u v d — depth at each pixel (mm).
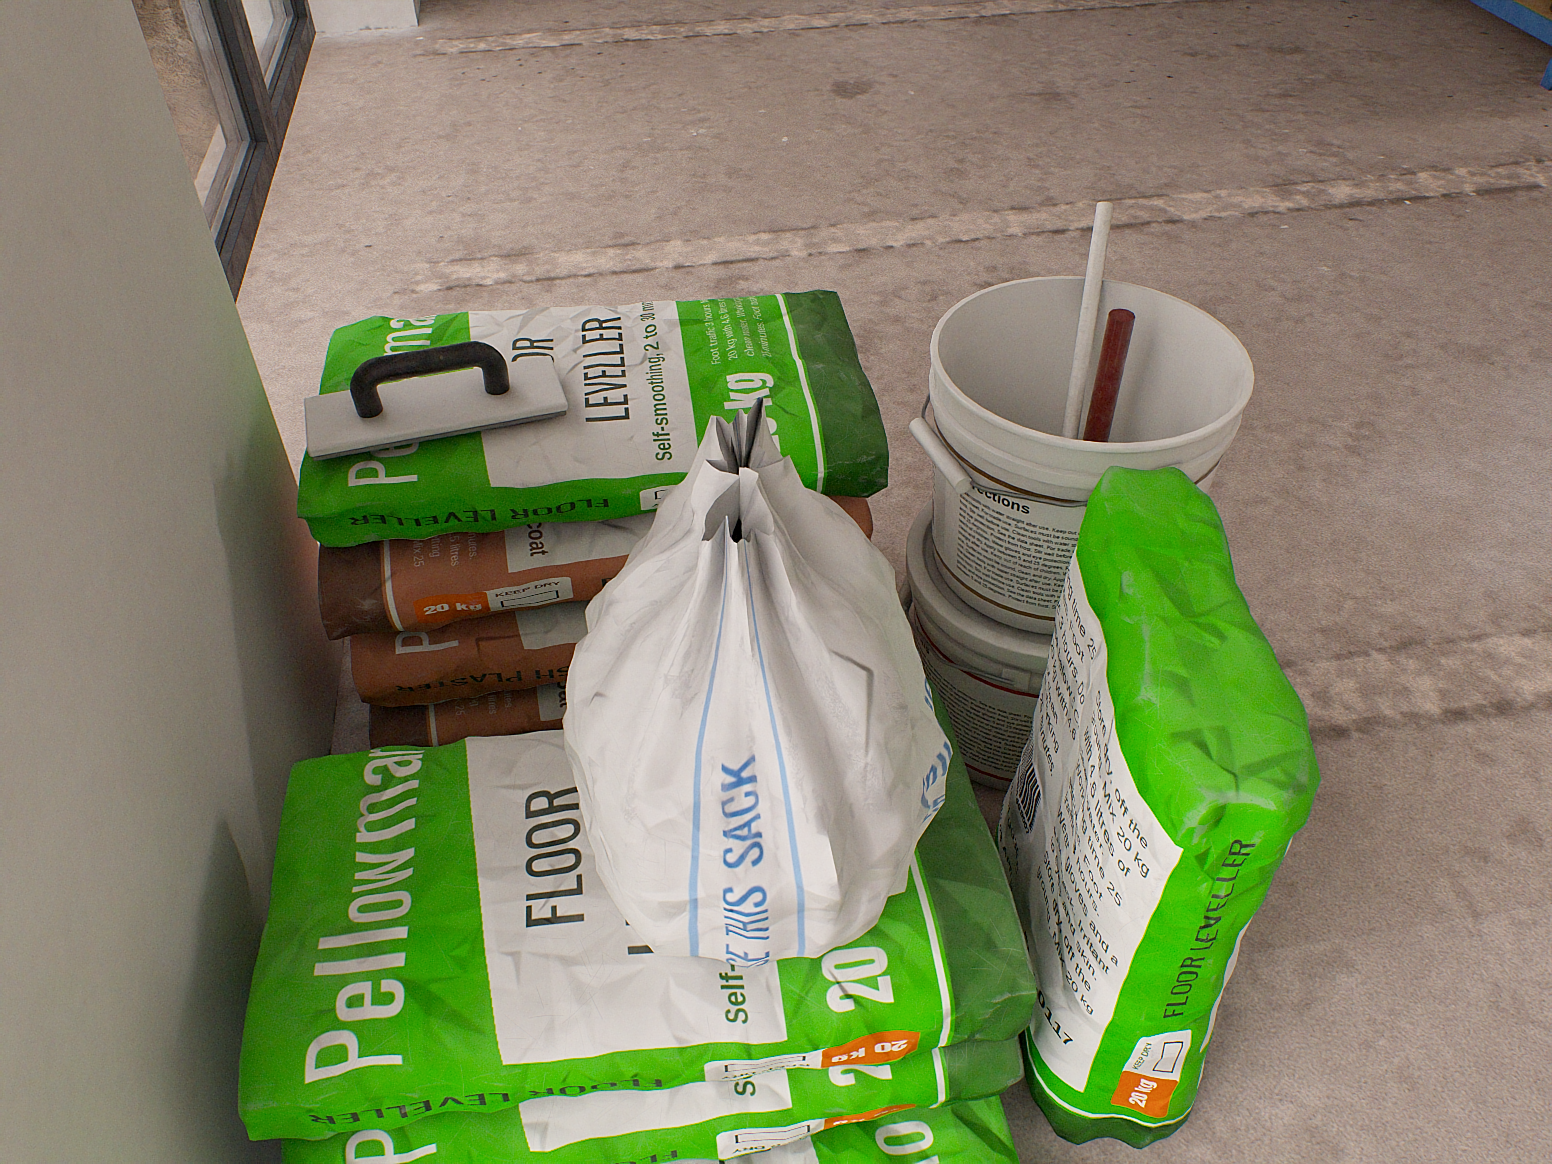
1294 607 1575
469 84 2918
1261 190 2460
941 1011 863
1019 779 1136
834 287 2191
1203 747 774
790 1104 920
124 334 944
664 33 3163
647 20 3237
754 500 666
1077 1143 1066
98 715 817
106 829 809
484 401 1165
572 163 2586
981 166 2556
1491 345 2028
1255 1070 1126
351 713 1457
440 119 2765
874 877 732
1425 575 1617
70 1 917
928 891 906
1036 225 2358
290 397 1950
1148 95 2828
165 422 1009
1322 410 1896
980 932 886
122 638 871
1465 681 1478
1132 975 887
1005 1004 874
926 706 772
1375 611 1568
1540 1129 1084
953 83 2893
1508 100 2786
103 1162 749
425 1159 889
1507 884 1269
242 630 1144
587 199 2460
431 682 1273
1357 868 1285
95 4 967
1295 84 2868
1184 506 920
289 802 989
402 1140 889
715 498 675
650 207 2431
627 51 3069
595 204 2443
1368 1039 1147
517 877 923
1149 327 1212
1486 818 1330
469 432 1154
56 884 733
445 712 1337
